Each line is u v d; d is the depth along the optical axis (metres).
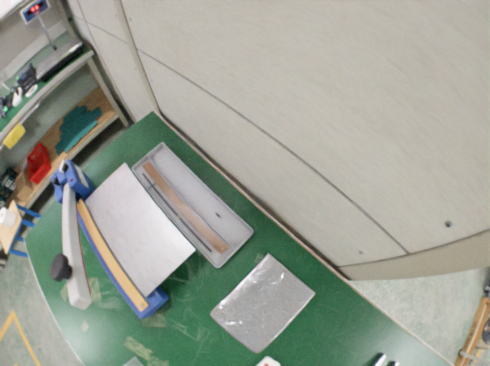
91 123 1.316
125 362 0.303
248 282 0.421
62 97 1.303
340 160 0.223
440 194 0.139
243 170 0.467
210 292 0.410
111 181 0.440
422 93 0.105
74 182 0.382
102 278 0.396
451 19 0.054
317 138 0.227
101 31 0.542
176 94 0.440
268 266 0.438
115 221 0.399
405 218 0.194
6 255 0.920
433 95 0.098
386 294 1.060
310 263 0.446
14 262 0.918
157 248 0.382
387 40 0.099
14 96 0.685
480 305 0.867
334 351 0.347
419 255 0.201
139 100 0.804
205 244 0.446
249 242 0.465
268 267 0.437
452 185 0.123
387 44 0.101
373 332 0.362
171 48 0.305
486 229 0.104
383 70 0.118
